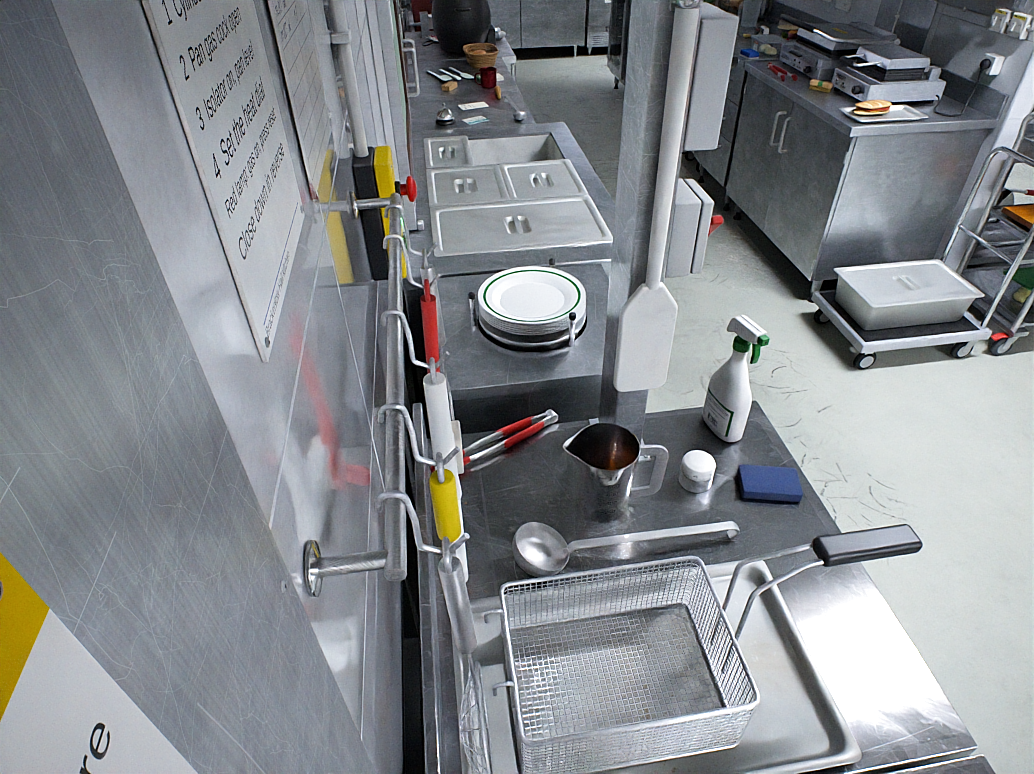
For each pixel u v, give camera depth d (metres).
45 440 0.175
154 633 0.223
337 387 0.647
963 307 2.791
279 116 0.498
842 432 2.570
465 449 1.297
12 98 0.175
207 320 0.314
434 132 2.673
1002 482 2.356
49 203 0.188
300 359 0.503
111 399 0.212
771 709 0.919
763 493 1.204
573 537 1.156
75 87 0.209
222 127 0.355
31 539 0.165
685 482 1.226
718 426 1.327
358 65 1.231
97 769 0.175
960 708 1.740
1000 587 2.023
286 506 0.417
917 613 1.961
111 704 0.186
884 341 2.755
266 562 0.355
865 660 0.972
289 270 0.479
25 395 0.169
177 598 0.243
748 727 0.901
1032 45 2.564
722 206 4.178
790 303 3.292
